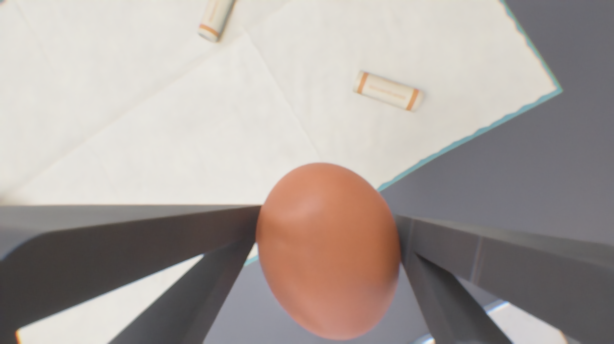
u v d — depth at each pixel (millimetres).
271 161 358
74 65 404
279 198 79
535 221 312
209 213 63
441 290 70
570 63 308
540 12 313
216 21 349
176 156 378
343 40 345
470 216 322
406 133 333
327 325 76
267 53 360
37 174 403
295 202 75
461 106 324
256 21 358
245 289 362
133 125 386
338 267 70
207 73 371
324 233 70
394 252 78
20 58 418
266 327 357
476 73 322
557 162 309
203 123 372
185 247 55
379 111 338
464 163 323
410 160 332
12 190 412
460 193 324
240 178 364
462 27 324
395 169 334
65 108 405
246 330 361
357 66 342
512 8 317
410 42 333
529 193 313
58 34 408
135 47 389
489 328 61
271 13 355
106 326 391
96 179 396
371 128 339
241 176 363
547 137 311
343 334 79
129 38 390
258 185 360
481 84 321
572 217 306
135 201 386
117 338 57
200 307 64
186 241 55
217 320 367
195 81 373
